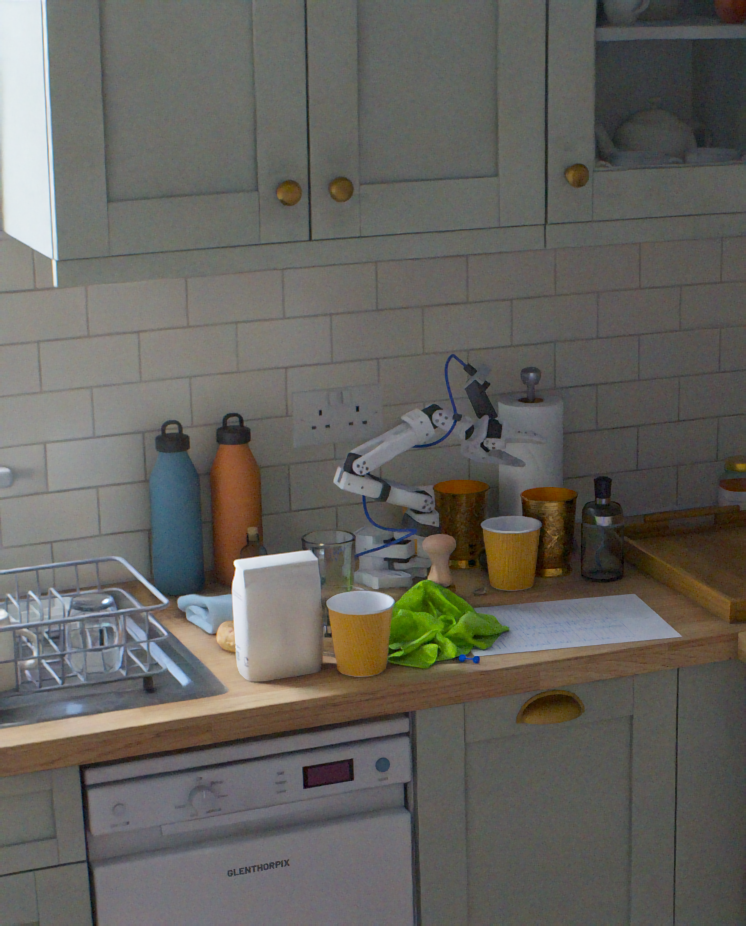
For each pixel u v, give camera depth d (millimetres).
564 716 3167
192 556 3360
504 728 3160
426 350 3553
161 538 3343
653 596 3398
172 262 2993
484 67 3119
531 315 3620
